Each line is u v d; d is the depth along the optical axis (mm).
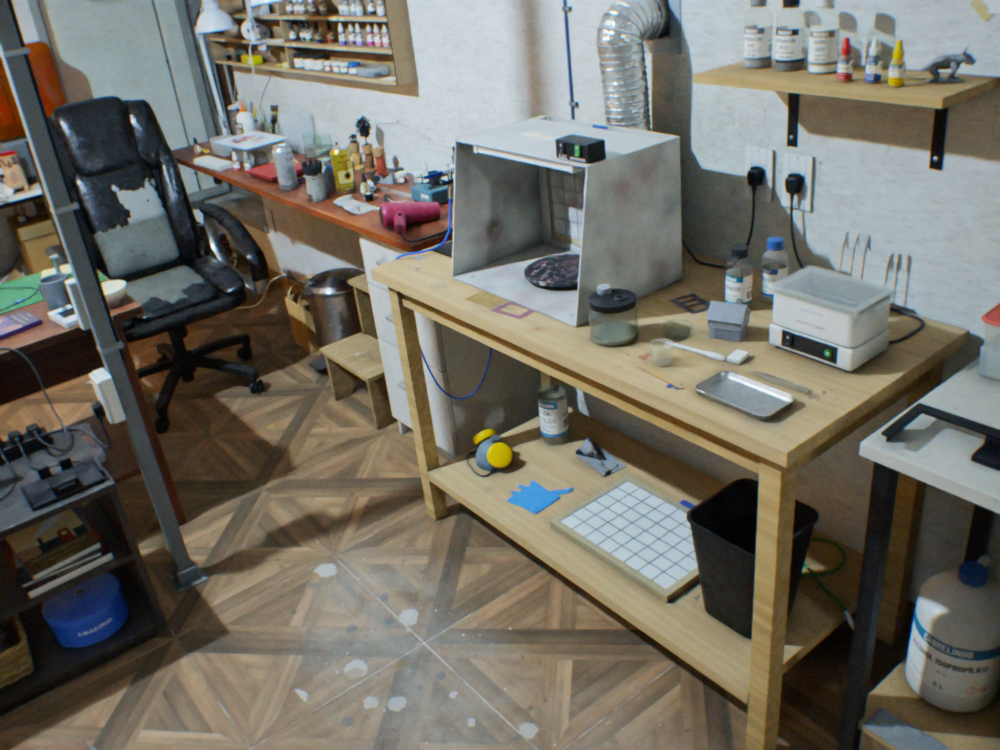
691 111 2047
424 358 2533
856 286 1622
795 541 1772
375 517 2704
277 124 3743
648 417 1692
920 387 1729
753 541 1977
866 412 1511
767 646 1638
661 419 1663
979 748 1577
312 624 2313
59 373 2402
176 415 3426
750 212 2020
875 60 1496
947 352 1645
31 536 2213
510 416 2904
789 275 1998
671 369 1663
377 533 2631
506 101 2573
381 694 2077
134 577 2377
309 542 2627
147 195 3499
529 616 2257
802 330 1620
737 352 1670
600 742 1892
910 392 1751
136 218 3478
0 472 2183
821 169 1831
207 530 2732
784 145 1881
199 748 1985
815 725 1867
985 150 1547
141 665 2238
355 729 1992
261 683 2145
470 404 2779
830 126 1777
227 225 3356
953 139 1586
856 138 1741
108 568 2158
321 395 3446
